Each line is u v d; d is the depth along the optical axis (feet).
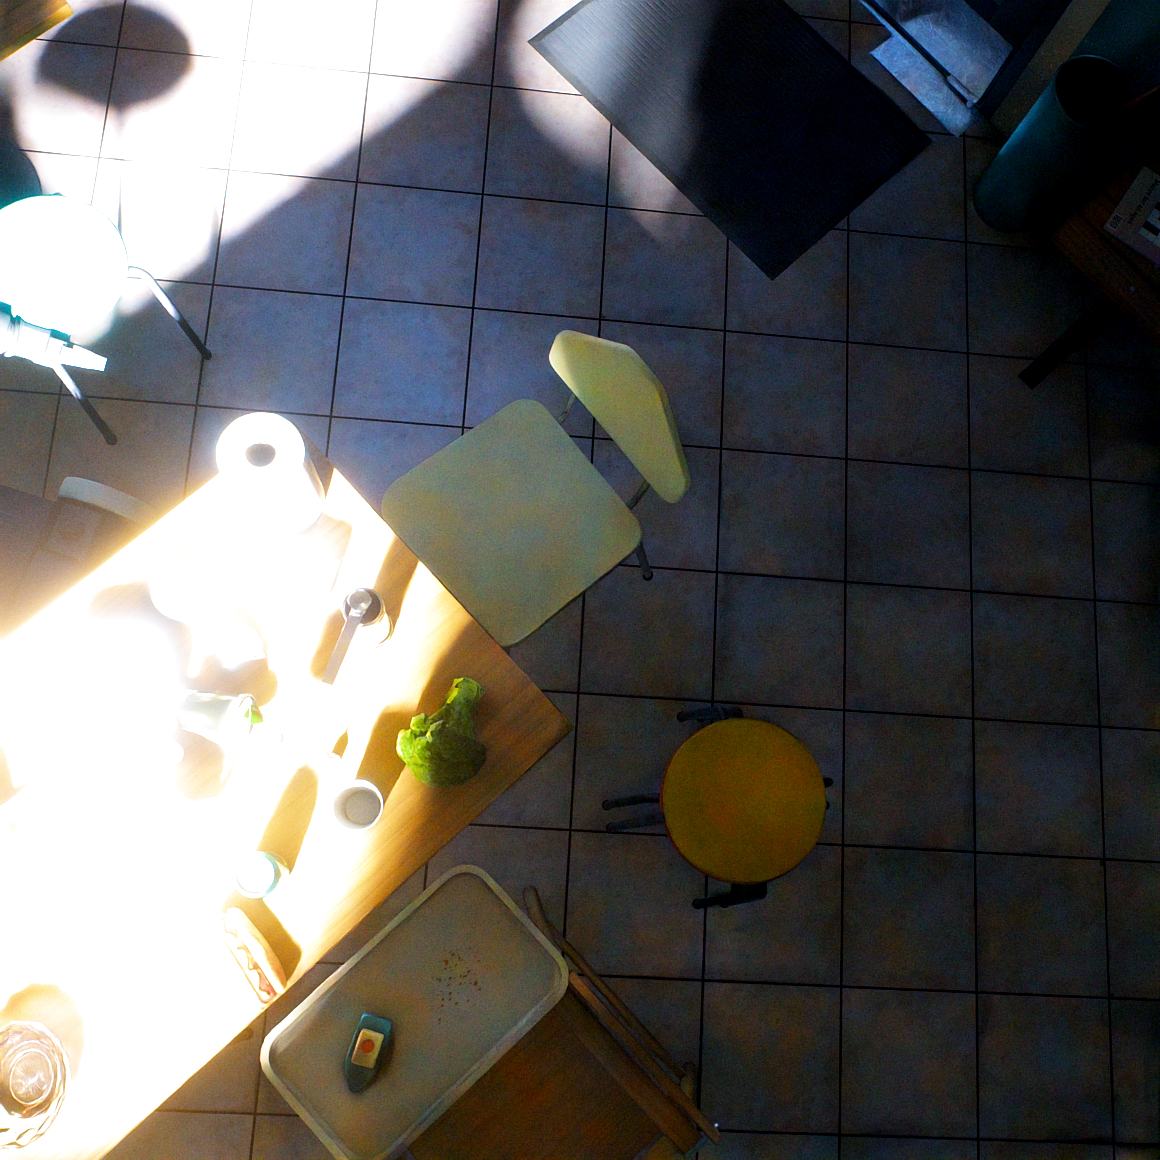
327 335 9.177
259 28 9.682
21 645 6.105
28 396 8.855
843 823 8.755
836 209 9.805
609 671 8.827
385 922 8.301
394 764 6.155
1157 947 8.773
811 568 9.144
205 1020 5.809
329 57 9.686
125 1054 5.742
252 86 9.566
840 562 9.177
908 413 9.497
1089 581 9.337
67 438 8.815
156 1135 7.878
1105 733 9.086
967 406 9.560
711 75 9.963
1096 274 8.250
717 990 8.414
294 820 6.048
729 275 9.606
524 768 6.213
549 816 8.561
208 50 9.597
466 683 6.090
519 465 7.552
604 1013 5.907
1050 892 8.786
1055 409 9.627
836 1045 8.410
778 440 9.343
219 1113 7.947
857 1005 8.483
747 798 7.118
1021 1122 8.417
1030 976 8.641
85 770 6.004
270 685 6.180
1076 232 8.299
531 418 7.626
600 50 9.915
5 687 6.053
